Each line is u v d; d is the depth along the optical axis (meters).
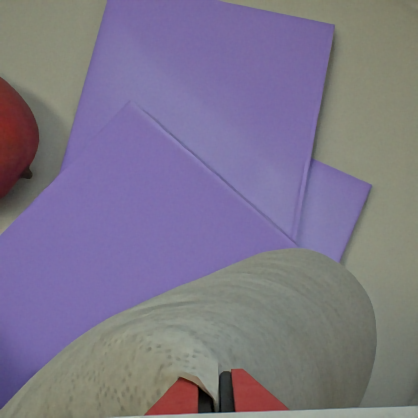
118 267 0.597
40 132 0.657
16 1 0.690
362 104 0.675
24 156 0.587
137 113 0.622
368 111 0.673
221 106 0.649
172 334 0.166
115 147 0.616
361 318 0.368
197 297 0.229
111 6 0.671
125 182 0.611
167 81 0.654
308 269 0.351
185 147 0.618
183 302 0.218
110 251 0.600
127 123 0.621
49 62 0.675
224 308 0.213
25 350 0.583
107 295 0.593
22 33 0.682
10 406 0.239
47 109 0.663
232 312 0.211
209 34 0.667
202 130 0.642
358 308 0.368
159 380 0.152
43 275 0.595
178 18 0.670
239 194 0.611
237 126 0.645
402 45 0.693
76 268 0.597
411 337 0.620
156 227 0.604
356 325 0.356
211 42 0.665
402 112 0.674
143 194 0.609
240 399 0.134
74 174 0.611
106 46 0.660
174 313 0.196
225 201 0.610
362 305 0.377
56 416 0.197
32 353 0.583
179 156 0.616
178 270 0.598
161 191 0.610
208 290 0.246
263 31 0.670
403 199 0.652
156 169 0.614
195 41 0.665
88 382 0.185
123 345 0.176
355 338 0.348
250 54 0.663
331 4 0.701
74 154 0.632
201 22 0.670
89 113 0.643
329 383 0.281
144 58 0.659
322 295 0.326
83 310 0.590
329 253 0.627
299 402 0.225
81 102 0.645
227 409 0.136
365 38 0.693
